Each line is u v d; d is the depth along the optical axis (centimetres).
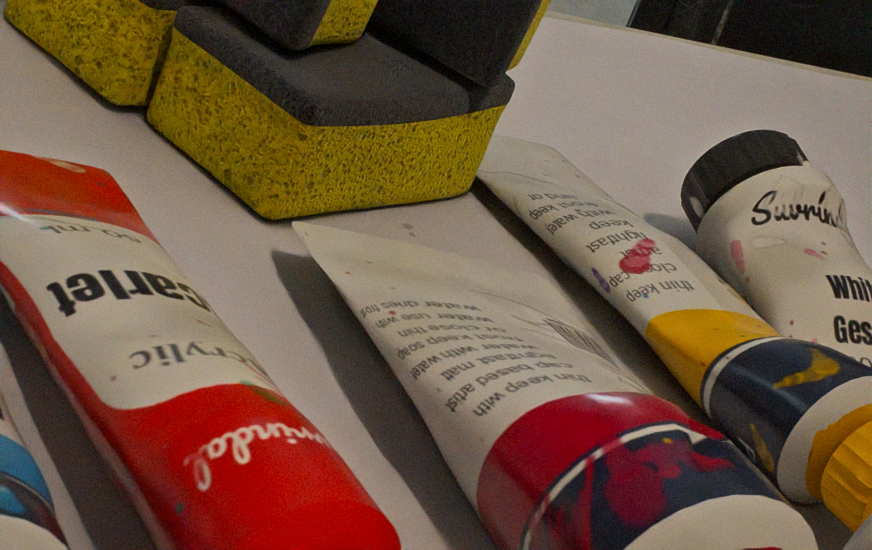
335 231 31.1
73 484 23.1
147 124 33.6
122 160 31.8
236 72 31.6
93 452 23.9
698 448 24.1
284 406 21.9
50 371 23.7
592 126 45.7
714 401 32.2
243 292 29.6
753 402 31.4
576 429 24.2
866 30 107.0
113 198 29.7
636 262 34.7
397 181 34.6
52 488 22.8
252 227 31.9
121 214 28.8
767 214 38.0
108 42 32.9
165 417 21.6
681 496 22.5
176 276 25.9
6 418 21.5
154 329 23.5
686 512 22.3
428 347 26.8
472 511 26.9
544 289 32.8
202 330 23.8
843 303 36.7
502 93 36.0
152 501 20.8
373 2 33.4
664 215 42.3
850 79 63.1
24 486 19.4
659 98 50.1
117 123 33.1
